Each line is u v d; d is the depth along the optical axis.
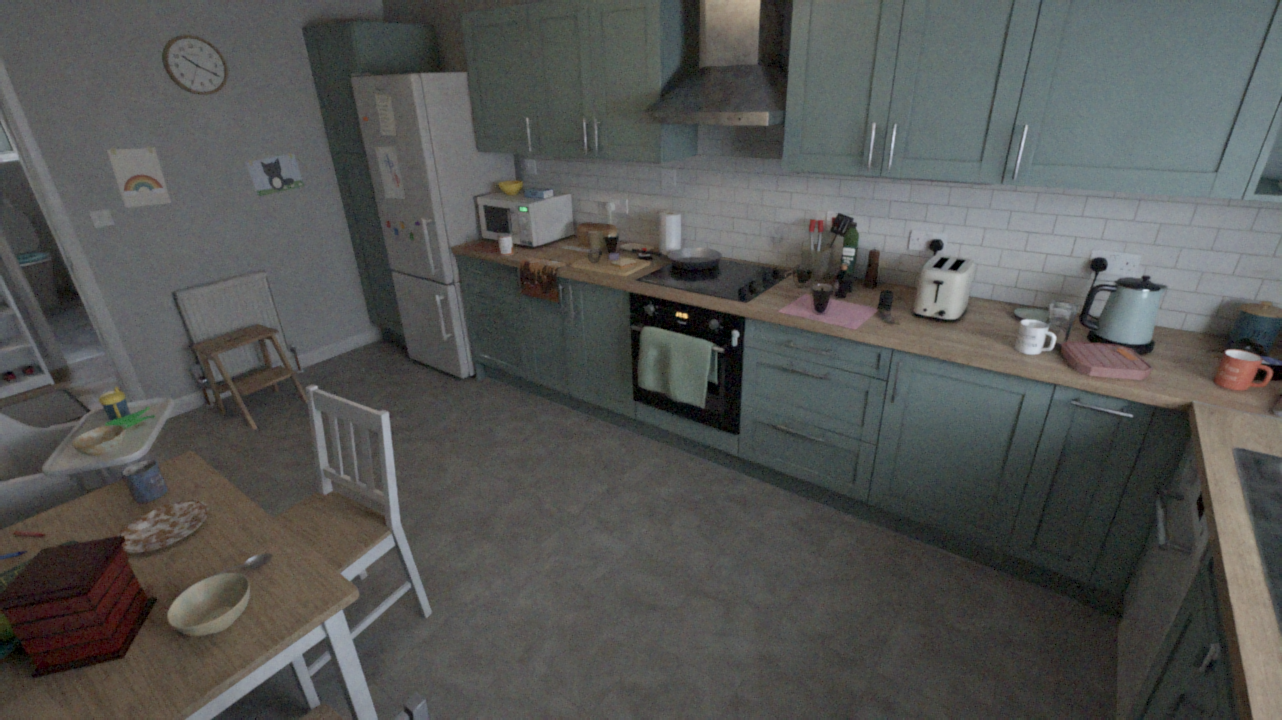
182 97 3.324
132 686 1.165
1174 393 1.723
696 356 2.619
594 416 3.435
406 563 2.057
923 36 2.016
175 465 1.851
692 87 2.549
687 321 2.674
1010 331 2.159
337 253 4.223
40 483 1.850
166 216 3.388
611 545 2.508
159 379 3.539
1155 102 1.733
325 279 4.197
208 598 1.326
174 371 3.591
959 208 2.411
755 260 3.048
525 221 3.364
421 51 3.797
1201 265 2.033
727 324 2.549
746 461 2.868
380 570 2.421
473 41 3.258
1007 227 2.335
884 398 2.269
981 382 2.033
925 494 2.309
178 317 3.545
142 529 1.575
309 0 3.721
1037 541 2.116
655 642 2.072
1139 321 1.930
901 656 1.992
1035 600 2.182
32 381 4.024
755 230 2.989
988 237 2.386
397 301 4.023
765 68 2.483
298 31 3.711
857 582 2.285
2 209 5.482
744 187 2.943
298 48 3.732
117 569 1.253
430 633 2.135
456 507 2.765
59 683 1.176
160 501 1.690
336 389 3.883
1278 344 1.988
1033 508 2.076
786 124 2.388
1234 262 1.982
